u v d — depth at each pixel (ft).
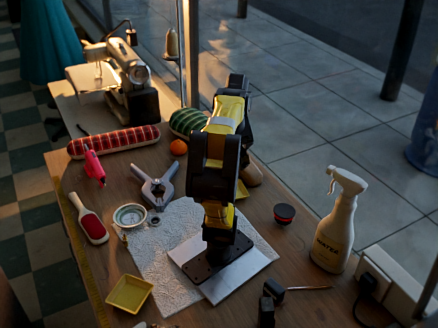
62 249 7.158
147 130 4.574
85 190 4.027
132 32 5.817
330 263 3.185
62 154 4.512
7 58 13.991
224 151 2.213
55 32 8.320
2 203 8.086
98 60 5.981
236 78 3.074
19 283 6.556
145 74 5.405
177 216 3.738
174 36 5.140
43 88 12.126
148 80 5.641
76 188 4.051
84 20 10.999
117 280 3.173
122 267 3.274
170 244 3.467
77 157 4.355
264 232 3.590
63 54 8.575
